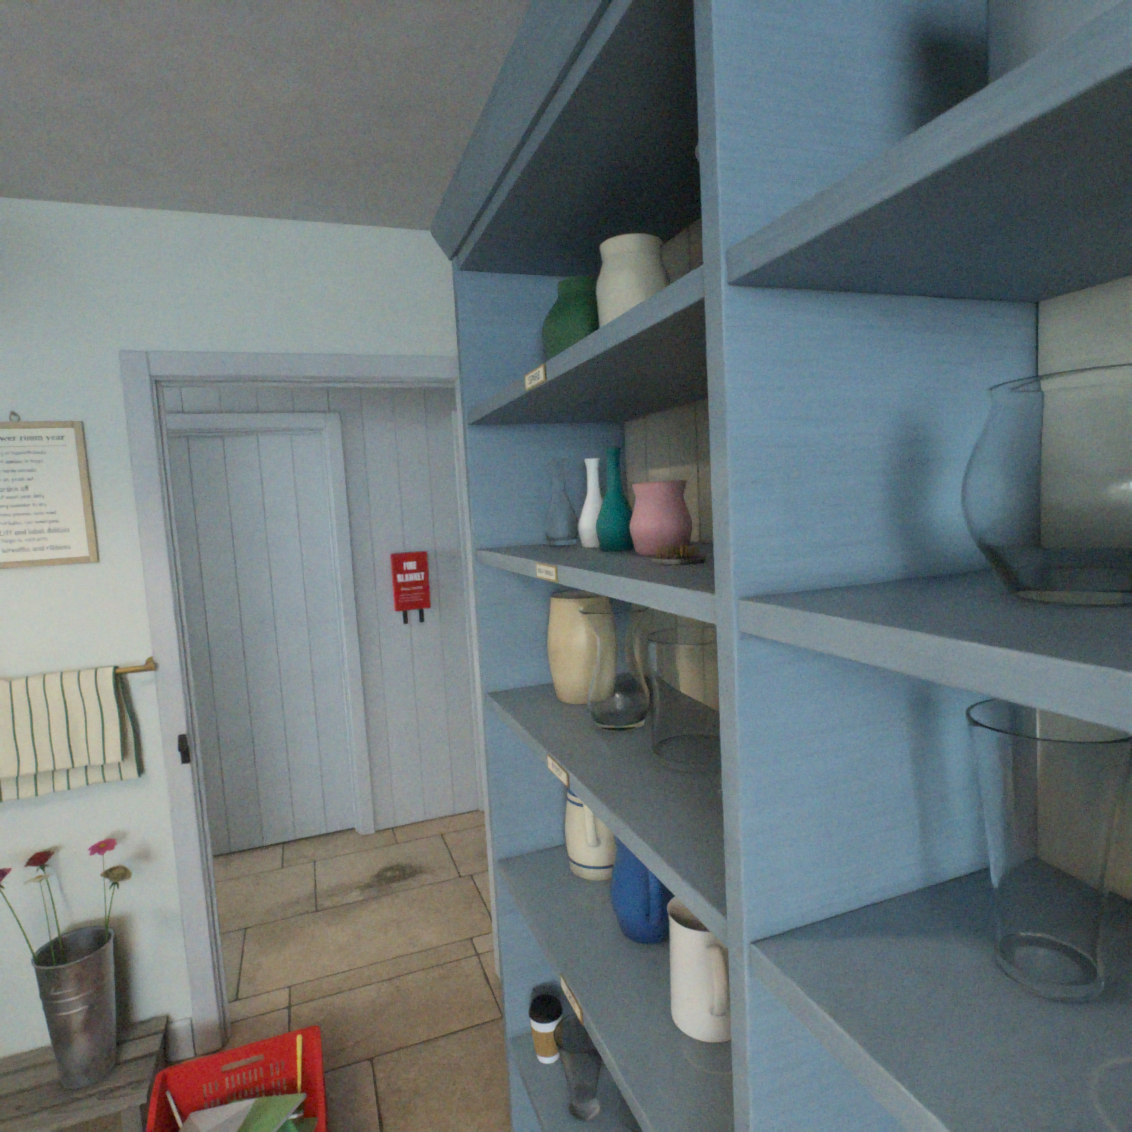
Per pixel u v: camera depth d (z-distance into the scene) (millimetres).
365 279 2205
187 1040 2161
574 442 1413
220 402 3253
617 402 1140
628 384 964
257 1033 2255
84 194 1886
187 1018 2167
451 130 1668
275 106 1531
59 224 1924
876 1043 463
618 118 815
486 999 2352
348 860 3345
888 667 410
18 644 1956
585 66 722
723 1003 860
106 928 1889
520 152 929
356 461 3474
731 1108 815
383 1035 2216
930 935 570
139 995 2120
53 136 1599
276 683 3489
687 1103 825
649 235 980
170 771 2092
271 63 1385
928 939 565
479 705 2354
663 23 656
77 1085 1865
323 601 3539
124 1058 1965
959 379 611
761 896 575
